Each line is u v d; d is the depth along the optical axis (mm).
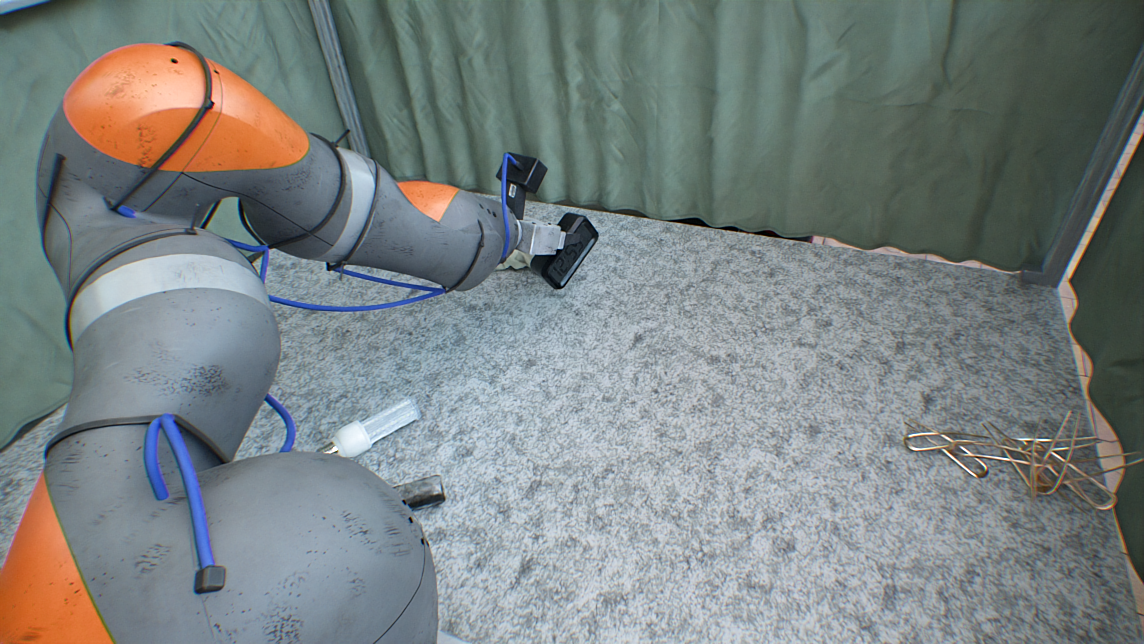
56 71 1034
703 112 1323
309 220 703
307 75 1502
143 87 538
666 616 786
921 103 1172
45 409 1107
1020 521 857
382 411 1027
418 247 820
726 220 1439
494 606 807
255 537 368
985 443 912
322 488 406
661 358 1133
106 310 457
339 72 1531
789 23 1170
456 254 858
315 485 406
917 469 928
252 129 601
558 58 1364
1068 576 797
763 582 812
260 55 1372
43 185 565
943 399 1026
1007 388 1036
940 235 1294
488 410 1061
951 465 930
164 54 559
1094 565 806
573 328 1208
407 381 1124
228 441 494
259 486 393
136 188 556
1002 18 1046
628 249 1400
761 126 1287
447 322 1242
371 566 391
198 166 579
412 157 1673
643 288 1290
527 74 1397
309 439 1034
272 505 384
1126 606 765
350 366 1161
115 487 388
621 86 1353
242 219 741
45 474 403
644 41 1264
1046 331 1132
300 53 1472
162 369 438
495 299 1289
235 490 389
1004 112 1115
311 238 724
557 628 782
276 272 1406
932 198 1251
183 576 351
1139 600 1600
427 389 1106
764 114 1273
